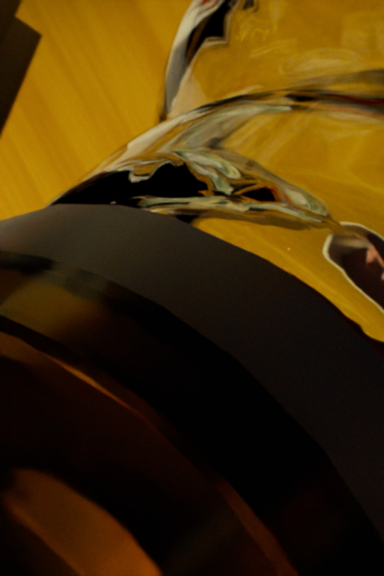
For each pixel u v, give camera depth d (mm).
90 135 355
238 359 84
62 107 356
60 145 357
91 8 353
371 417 87
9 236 96
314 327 90
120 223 96
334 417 85
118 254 91
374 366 91
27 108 358
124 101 352
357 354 90
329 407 86
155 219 96
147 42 350
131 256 91
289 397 84
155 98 350
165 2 349
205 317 86
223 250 94
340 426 85
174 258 91
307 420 84
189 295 88
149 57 350
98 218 96
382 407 89
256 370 84
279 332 88
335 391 87
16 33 74
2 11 71
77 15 354
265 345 86
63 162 357
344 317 99
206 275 90
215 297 88
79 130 355
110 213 97
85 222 96
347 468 84
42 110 357
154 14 350
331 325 91
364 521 82
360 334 98
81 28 354
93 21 353
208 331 85
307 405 84
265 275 92
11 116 359
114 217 97
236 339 85
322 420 84
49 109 357
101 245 92
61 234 94
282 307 90
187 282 89
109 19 352
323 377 87
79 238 93
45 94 357
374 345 98
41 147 358
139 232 94
